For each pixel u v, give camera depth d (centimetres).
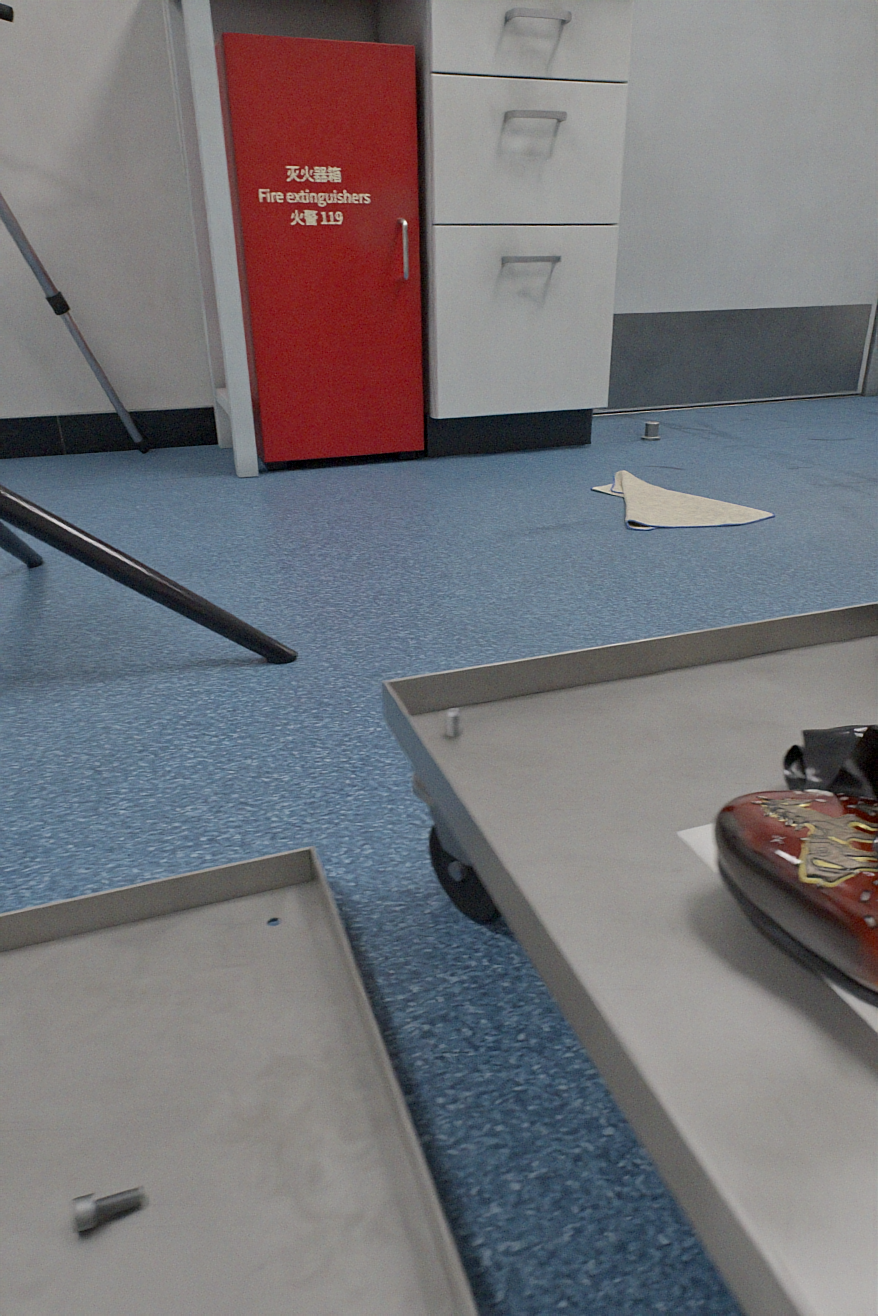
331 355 174.0
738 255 236.1
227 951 53.9
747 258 237.3
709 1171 25.3
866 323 257.6
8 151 175.6
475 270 173.7
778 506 150.4
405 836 65.0
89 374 195.0
